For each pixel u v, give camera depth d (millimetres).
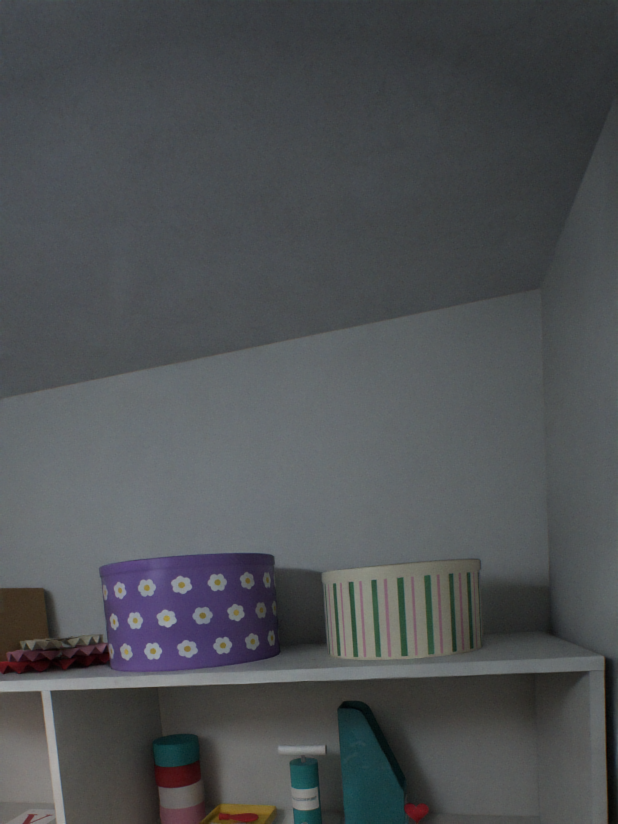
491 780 1082
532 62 545
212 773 1234
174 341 1061
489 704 1068
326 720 1154
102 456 1222
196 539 1186
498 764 1075
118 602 888
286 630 1156
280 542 1140
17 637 1168
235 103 564
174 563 843
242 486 1148
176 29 487
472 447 1028
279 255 820
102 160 622
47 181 645
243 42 503
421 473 1056
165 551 1207
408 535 1073
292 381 1099
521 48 530
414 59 532
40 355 1075
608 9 500
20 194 662
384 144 631
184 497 1183
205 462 1163
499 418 1011
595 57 545
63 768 901
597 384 695
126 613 878
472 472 1032
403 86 560
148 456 1194
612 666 692
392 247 822
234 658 879
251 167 649
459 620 794
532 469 1006
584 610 802
